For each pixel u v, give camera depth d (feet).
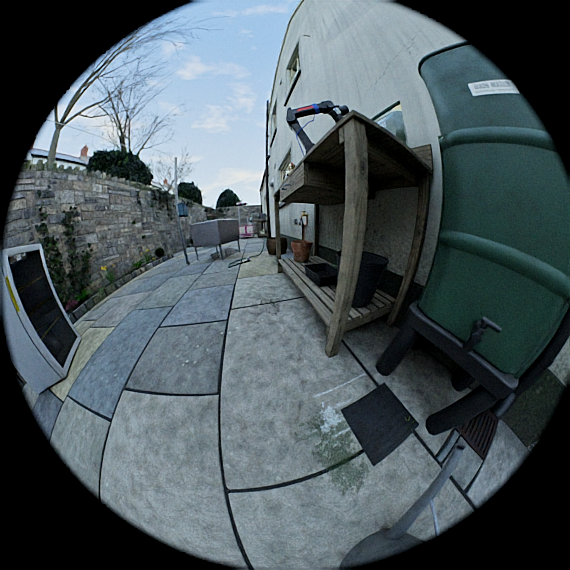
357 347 1.795
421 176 1.074
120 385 0.631
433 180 1.017
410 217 1.591
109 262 3.423
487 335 0.297
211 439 0.623
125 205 4.111
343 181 1.749
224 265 5.976
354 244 1.019
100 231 2.552
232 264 6.082
